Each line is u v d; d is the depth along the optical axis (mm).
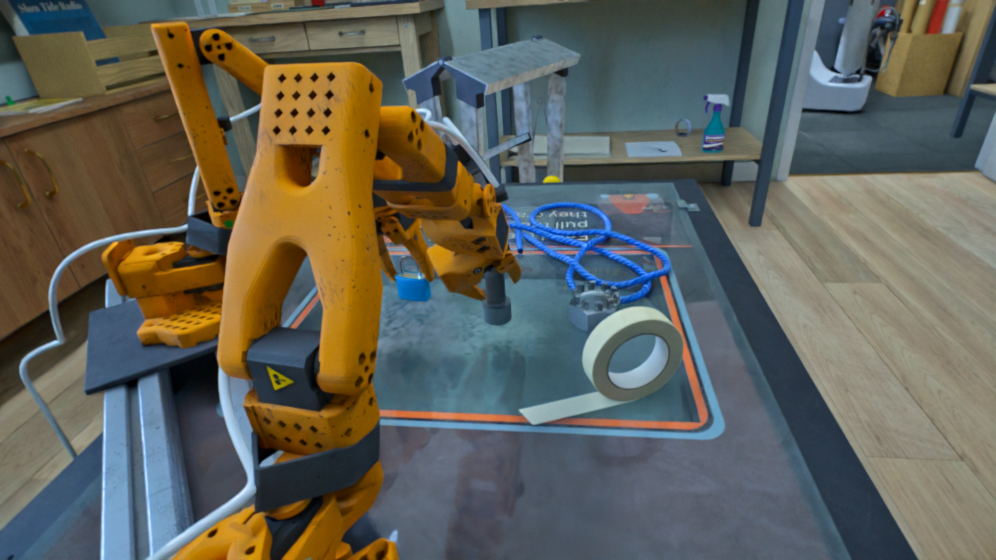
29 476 1274
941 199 2315
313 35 2192
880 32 3744
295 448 247
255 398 243
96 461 427
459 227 414
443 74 1412
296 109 234
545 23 2440
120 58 2114
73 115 1634
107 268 452
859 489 358
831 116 3627
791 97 2461
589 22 2415
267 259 233
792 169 2769
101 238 1747
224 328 237
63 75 1823
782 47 1879
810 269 1873
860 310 1637
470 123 1251
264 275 234
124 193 1836
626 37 2426
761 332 516
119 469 357
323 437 237
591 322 520
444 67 1219
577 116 2626
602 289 546
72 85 1837
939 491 1075
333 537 249
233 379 433
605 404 437
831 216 2239
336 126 226
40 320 1924
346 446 240
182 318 480
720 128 2114
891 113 3590
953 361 1408
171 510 325
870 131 3262
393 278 596
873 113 3621
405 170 285
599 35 2436
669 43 2416
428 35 2473
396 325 560
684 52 2426
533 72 1319
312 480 233
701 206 795
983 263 1829
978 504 1044
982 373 1361
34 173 1528
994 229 2040
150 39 2032
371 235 233
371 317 231
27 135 1508
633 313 409
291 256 241
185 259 479
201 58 414
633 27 2402
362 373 227
